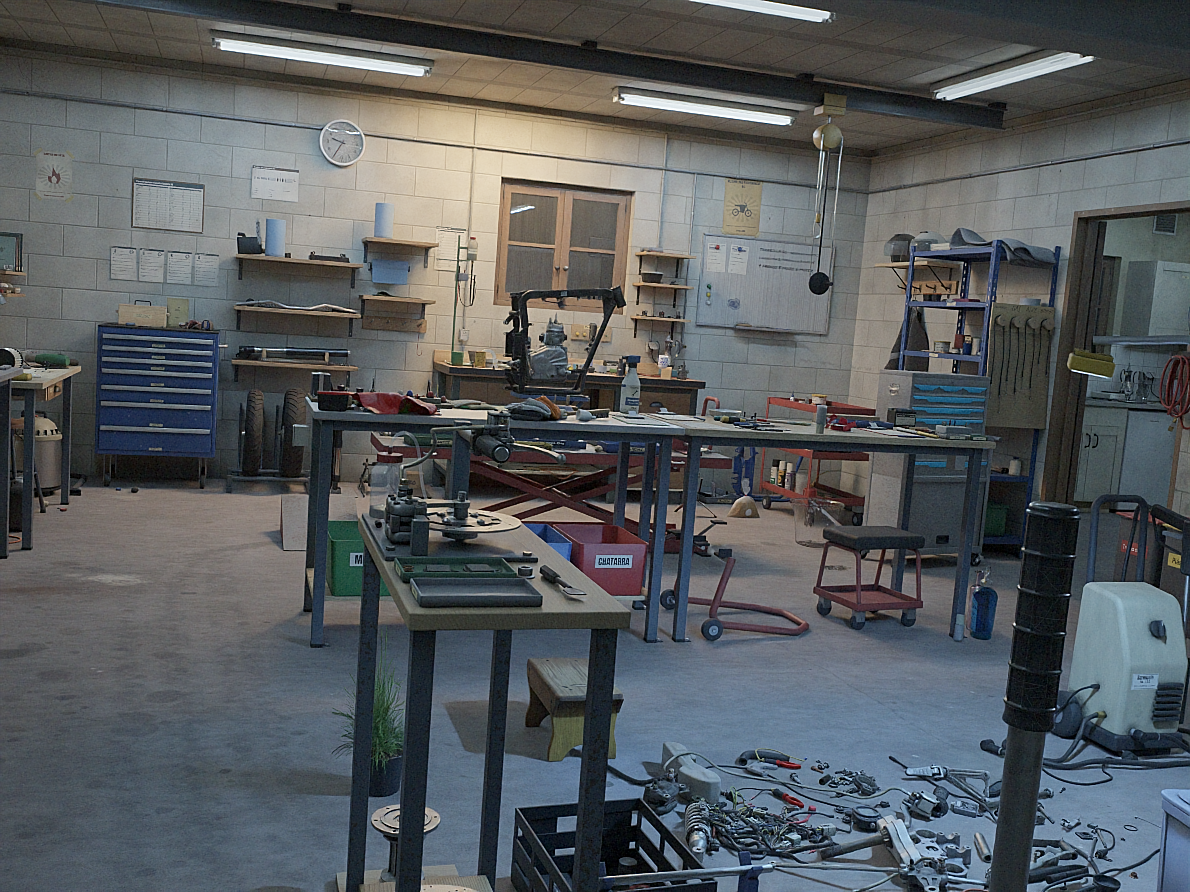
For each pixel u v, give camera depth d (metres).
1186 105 5.877
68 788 2.828
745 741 3.497
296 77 7.525
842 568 6.237
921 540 5.022
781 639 4.696
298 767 3.057
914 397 6.264
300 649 4.086
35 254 7.206
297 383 7.772
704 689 3.972
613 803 2.588
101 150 7.242
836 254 8.827
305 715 3.442
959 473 6.432
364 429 4.081
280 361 7.466
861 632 4.904
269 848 2.596
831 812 3.021
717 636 4.596
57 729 3.194
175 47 6.921
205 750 3.124
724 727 3.607
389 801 2.889
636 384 4.840
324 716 3.446
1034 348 6.717
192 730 3.259
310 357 7.776
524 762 3.205
